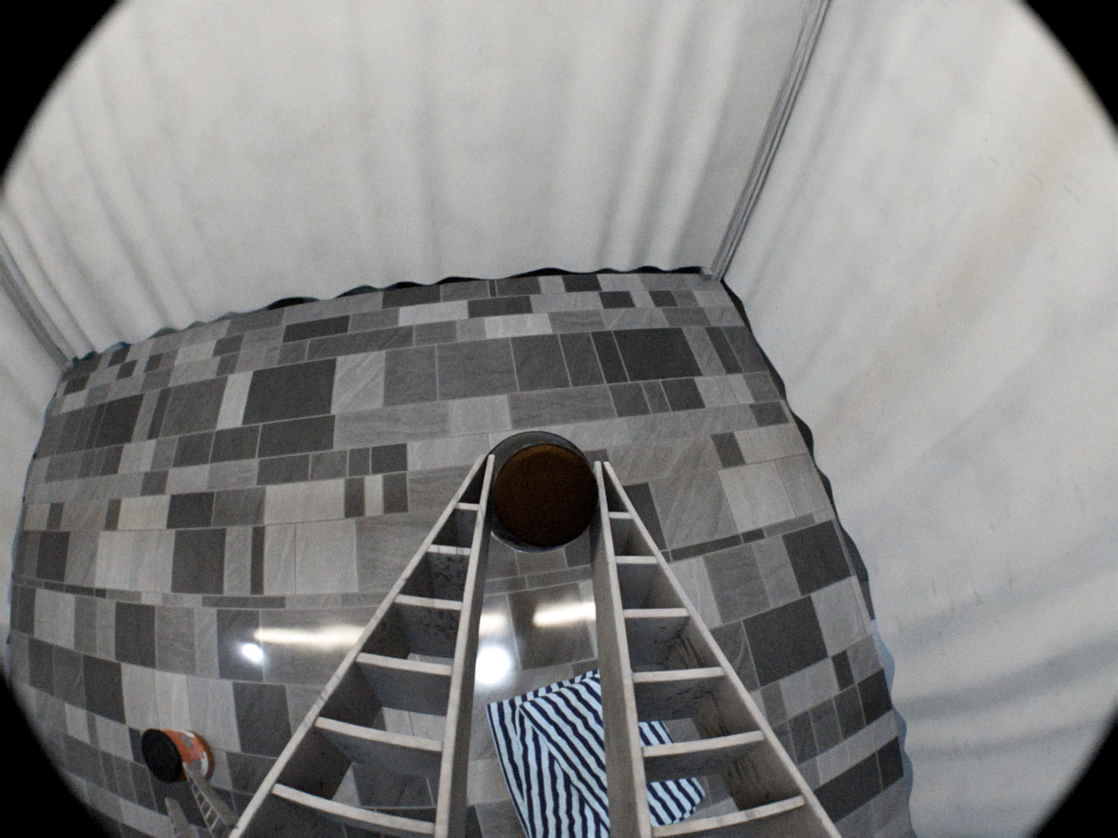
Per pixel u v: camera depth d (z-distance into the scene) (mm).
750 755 63
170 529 439
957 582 363
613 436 605
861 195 448
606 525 105
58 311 440
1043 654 217
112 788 200
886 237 428
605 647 88
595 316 720
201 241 512
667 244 763
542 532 102
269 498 493
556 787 358
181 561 421
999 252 273
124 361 562
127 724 273
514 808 349
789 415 664
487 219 640
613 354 681
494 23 382
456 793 54
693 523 551
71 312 454
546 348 672
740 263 763
